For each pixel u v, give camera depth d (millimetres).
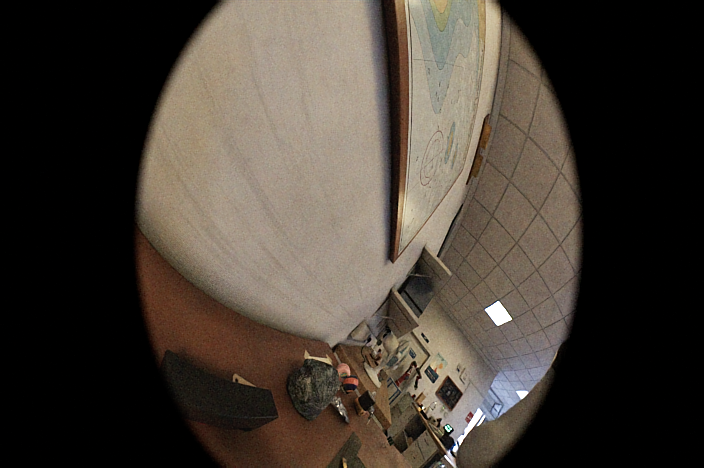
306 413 151
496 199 1402
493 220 1571
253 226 147
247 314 196
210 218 100
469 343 3153
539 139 487
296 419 134
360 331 748
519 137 743
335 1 67
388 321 1573
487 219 1676
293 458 74
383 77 157
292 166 150
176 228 65
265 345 188
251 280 177
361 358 955
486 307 2267
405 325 949
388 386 3125
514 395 1397
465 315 3104
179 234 70
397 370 3481
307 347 341
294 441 98
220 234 116
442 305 3979
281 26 60
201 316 86
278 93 99
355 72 133
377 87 162
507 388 1754
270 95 95
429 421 1467
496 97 773
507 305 1654
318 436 138
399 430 1618
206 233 101
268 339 207
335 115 152
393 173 277
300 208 186
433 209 559
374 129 200
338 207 234
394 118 200
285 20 58
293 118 123
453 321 3654
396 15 89
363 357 1043
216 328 104
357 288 462
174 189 53
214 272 124
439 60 164
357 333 735
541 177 615
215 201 99
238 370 104
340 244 287
